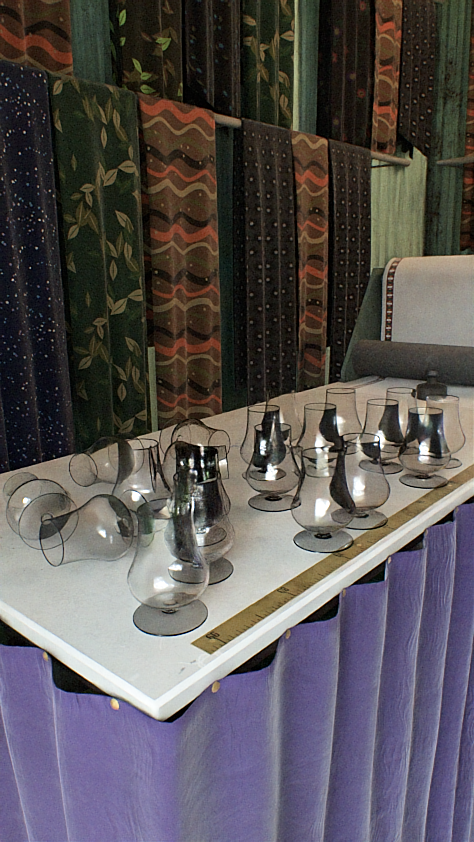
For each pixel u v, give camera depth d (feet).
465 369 4.836
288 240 5.661
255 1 5.393
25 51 4.006
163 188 4.466
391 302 5.506
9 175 3.657
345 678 2.157
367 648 2.144
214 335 5.112
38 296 3.883
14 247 3.707
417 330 5.383
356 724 2.223
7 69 3.573
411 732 2.740
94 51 4.798
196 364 5.064
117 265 4.311
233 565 2.174
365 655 2.150
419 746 2.796
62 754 1.639
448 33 8.596
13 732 1.867
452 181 8.918
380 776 2.542
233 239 5.381
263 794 1.744
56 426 4.106
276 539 2.374
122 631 1.792
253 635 1.765
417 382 5.377
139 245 4.364
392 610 2.351
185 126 4.615
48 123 3.799
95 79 4.839
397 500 2.737
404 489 2.869
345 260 6.382
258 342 5.547
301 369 6.140
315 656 1.886
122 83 4.619
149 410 4.778
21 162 3.690
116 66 4.704
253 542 2.353
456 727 3.071
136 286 4.394
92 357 4.238
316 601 1.985
